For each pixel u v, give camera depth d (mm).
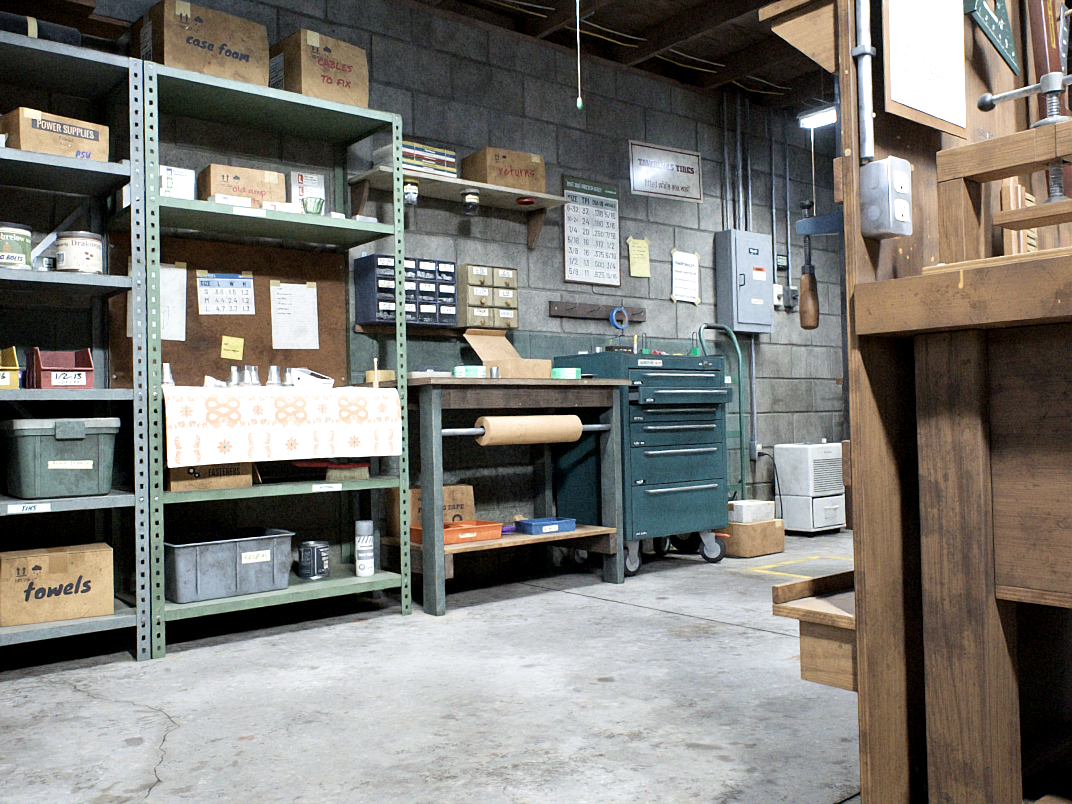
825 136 6023
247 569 3144
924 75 1377
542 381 3701
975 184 1360
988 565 1241
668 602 3574
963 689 1256
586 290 4685
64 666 2817
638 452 4147
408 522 3461
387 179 3791
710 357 4471
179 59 3041
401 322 3467
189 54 3064
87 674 2720
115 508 3255
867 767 1310
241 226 3409
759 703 2307
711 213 5300
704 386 4435
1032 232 1541
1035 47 1612
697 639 2977
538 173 4163
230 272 3529
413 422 4039
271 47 3453
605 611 3435
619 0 4472
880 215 1306
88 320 3231
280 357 3643
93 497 2805
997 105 1605
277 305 3641
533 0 4450
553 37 4804
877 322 1285
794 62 5316
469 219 4250
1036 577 1208
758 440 5502
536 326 4477
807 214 1471
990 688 1235
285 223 3375
